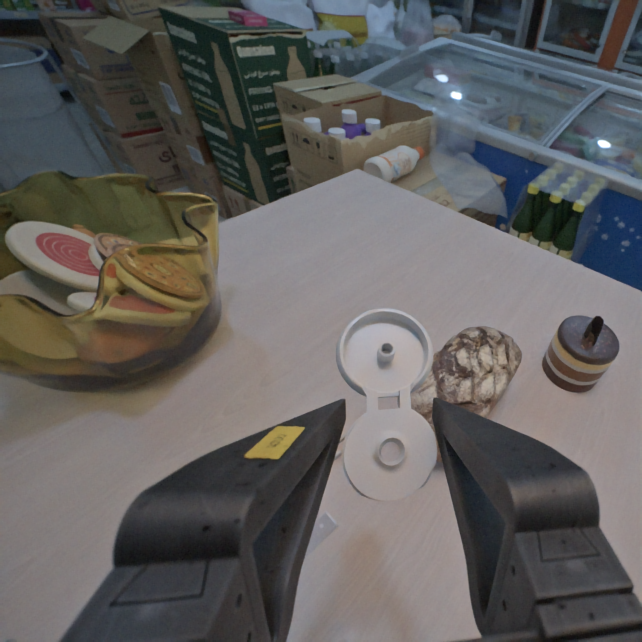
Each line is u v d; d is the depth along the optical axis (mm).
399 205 785
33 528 309
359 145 1026
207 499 61
